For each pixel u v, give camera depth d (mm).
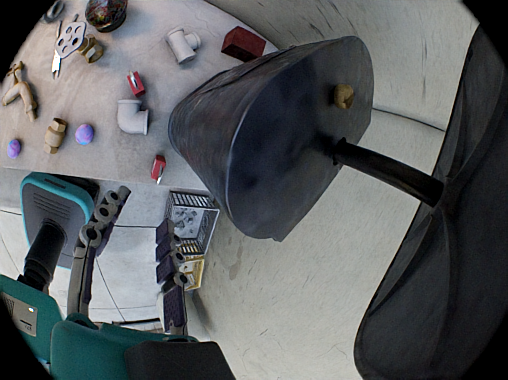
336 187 481
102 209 70
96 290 688
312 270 508
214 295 1049
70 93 97
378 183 376
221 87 106
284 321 554
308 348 433
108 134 185
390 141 347
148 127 232
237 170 70
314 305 472
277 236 134
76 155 152
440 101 147
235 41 201
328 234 485
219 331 984
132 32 116
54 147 100
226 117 69
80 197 392
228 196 74
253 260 748
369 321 79
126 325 927
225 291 929
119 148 210
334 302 419
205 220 1083
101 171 200
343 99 80
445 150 91
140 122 190
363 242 392
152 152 257
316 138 97
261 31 244
